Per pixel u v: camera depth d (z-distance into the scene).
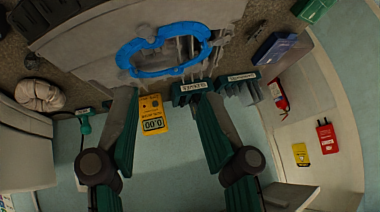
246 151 0.057
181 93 0.295
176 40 0.132
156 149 0.349
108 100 0.288
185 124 0.394
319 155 0.975
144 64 0.177
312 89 1.050
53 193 0.205
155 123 0.294
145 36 0.099
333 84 0.825
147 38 0.101
